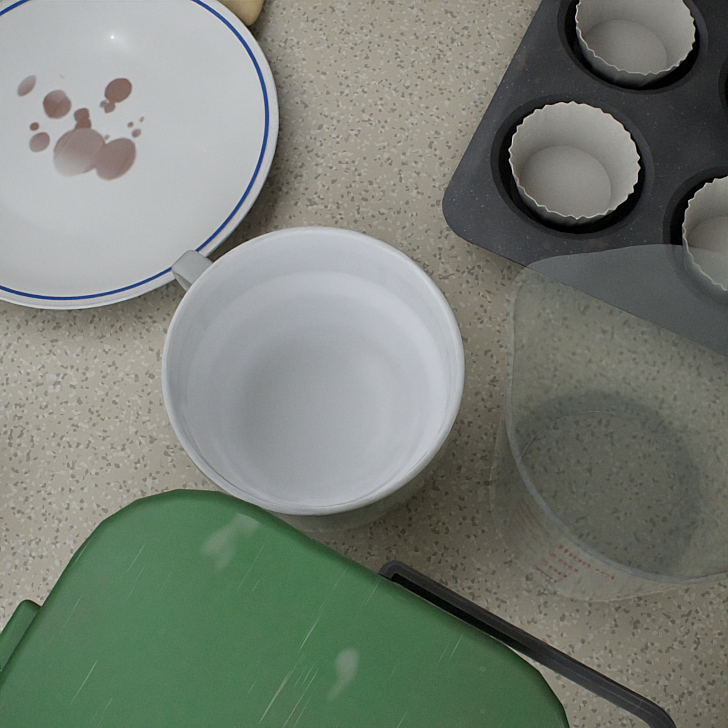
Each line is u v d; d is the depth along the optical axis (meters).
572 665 0.339
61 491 0.503
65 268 0.529
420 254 0.540
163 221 0.538
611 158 0.542
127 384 0.520
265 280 0.483
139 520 0.316
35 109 0.563
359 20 0.585
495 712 0.298
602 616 0.483
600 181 0.548
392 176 0.554
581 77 0.541
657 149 0.528
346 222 0.546
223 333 0.484
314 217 0.547
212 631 0.306
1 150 0.555
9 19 0.571
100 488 0.504
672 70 0.543
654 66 0.570
